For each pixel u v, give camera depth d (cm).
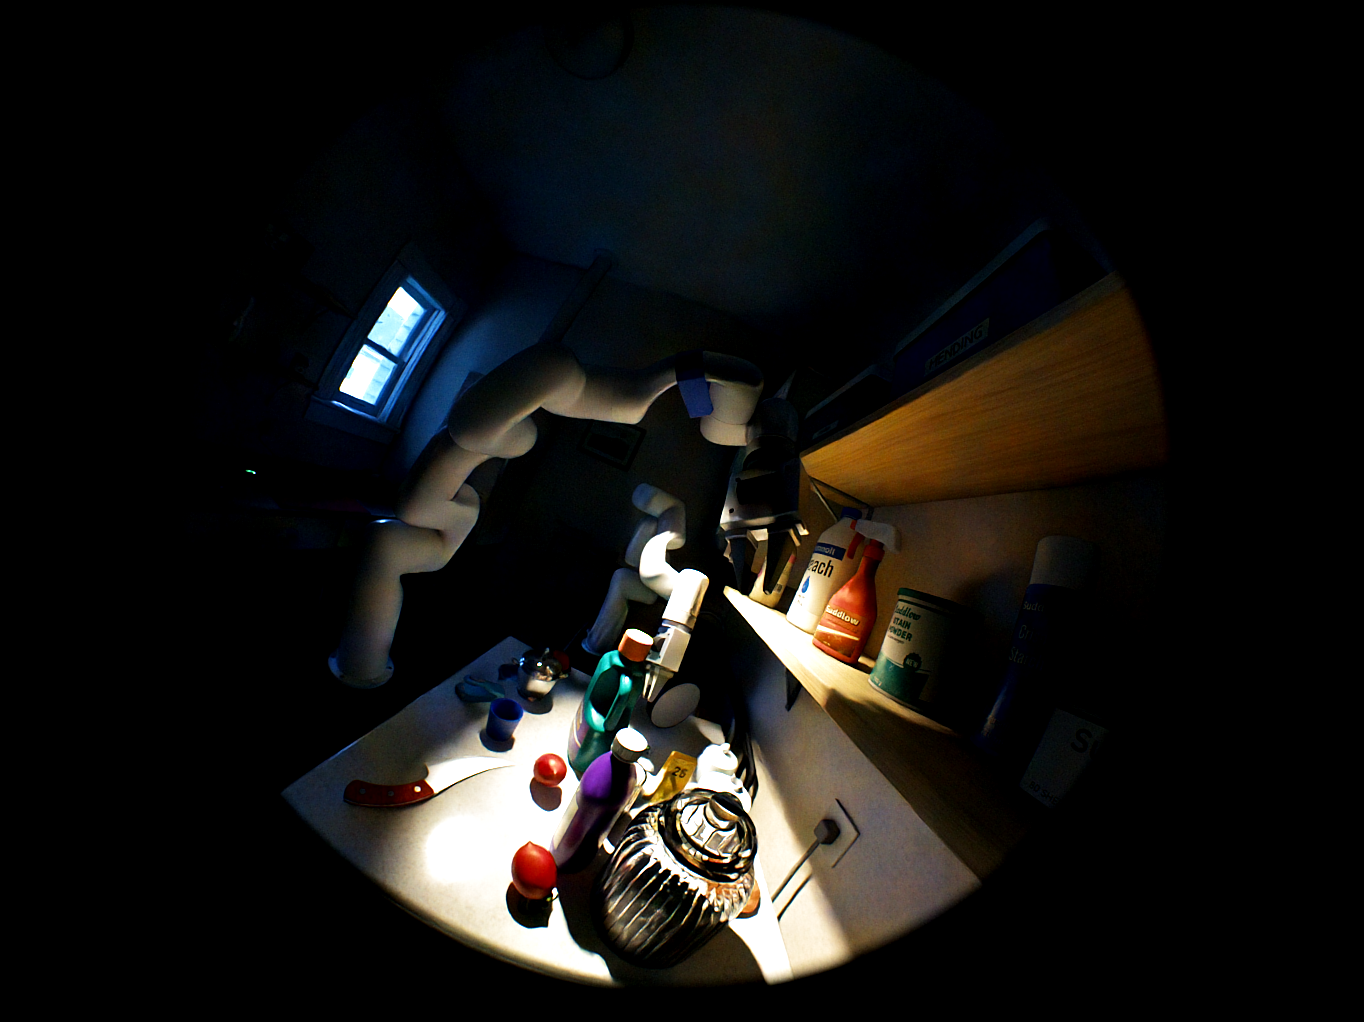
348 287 90.5
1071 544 17.0
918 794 11.6
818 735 51.7
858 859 26.6
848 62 36.9
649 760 54.9
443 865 18.8
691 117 67.6
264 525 65.6
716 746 58.6
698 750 64.0
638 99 64.7
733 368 38.5
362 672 36.6
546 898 19.1
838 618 41.0
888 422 37.2
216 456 59.6
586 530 153.7
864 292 111.1
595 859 28.4
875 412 39.1
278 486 80.3
